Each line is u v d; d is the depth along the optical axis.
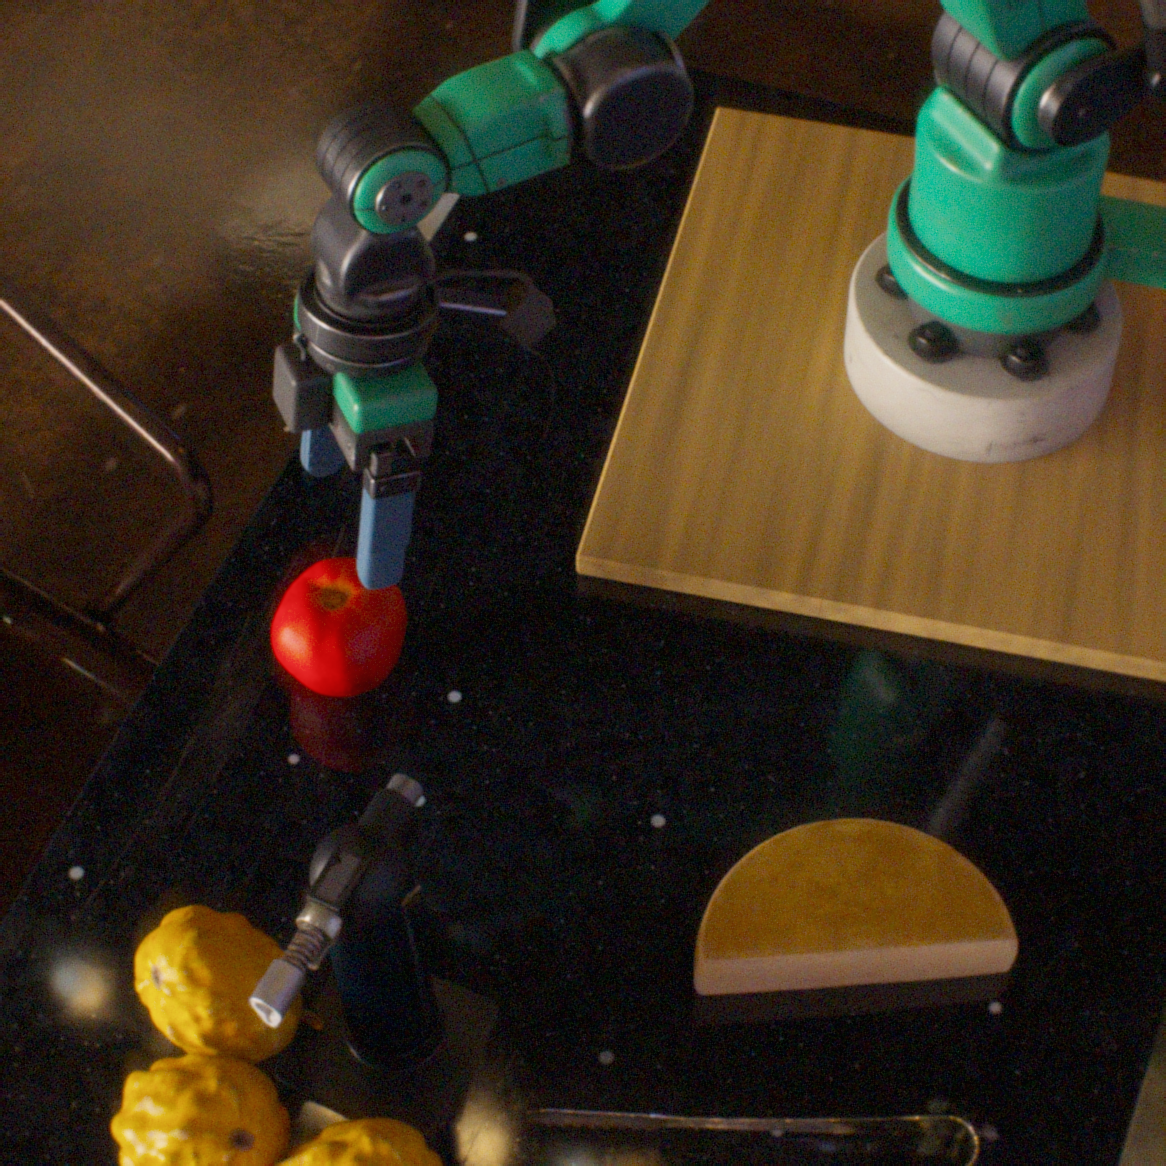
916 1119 0.820
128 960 0.895
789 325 1.101
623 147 0.801
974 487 1.029
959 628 0.977
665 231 1.170
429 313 0.821
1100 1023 0.862
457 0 3.068
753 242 1.141
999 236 0.952
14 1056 0.866
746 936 0.862
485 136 0.775
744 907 0.871
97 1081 0.859
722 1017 0.872
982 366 1.017
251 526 1.045
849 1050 0.860
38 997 0.884
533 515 1.044
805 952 0.856
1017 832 0.923
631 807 0.938
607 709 0.971
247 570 1.028
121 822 0.939
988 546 1.005
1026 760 0.946
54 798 1.344
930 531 1.012
